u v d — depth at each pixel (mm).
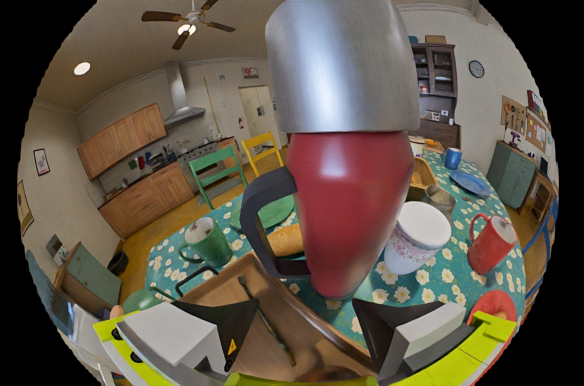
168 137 2137
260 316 146
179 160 2055
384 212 56
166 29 576
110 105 935
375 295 145
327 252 85
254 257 225
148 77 1293
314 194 65
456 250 130
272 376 68
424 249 99
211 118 2662
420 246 102
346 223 63
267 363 85
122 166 1539
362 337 98
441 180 317
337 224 66
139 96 1352
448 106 962
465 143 968
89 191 828
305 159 62
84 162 712
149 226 1783
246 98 4420
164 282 201
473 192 207
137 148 1547
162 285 193
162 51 960
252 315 71
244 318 60
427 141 646
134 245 1330
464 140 966
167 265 247
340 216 62
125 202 1421
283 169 86
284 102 52
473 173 274
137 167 1805
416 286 126
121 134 1224
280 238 236
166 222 1808
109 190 1382
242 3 683
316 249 93
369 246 71
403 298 121
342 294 132
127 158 1589
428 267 140
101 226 955
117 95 969
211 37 1249
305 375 52
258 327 133
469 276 77
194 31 919
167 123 1740
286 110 53
